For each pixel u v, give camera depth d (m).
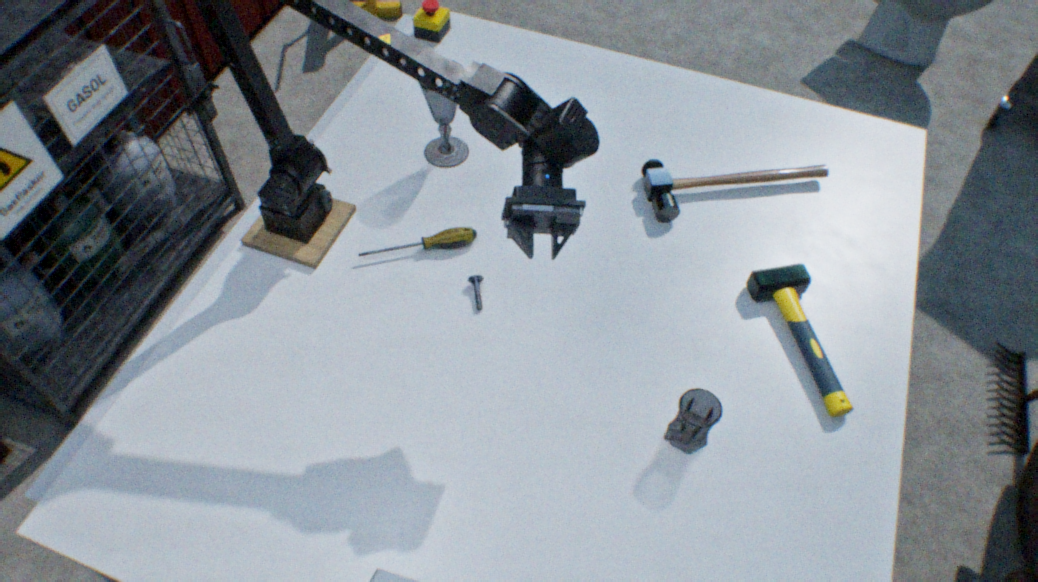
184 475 1.133
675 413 1.213
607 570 1.065
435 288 1.349
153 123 2.558
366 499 1.118
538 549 1.080
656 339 1.295
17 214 1.570
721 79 1.714
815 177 1.504
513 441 1.178
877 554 1.085
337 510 1.107
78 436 1.169
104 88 1.696
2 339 1.847
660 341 1.293
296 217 1.340
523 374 1.249
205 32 2.671
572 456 1.166
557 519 1.107
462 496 1.124
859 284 1.375
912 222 1.469
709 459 1.167
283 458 1.153
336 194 1.478
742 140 1.595
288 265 1.372
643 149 1.572
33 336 1.893
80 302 2.086
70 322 2.046
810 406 1.225
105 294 2.104
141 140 2.125
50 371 1.955
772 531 1.102
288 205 1.304
